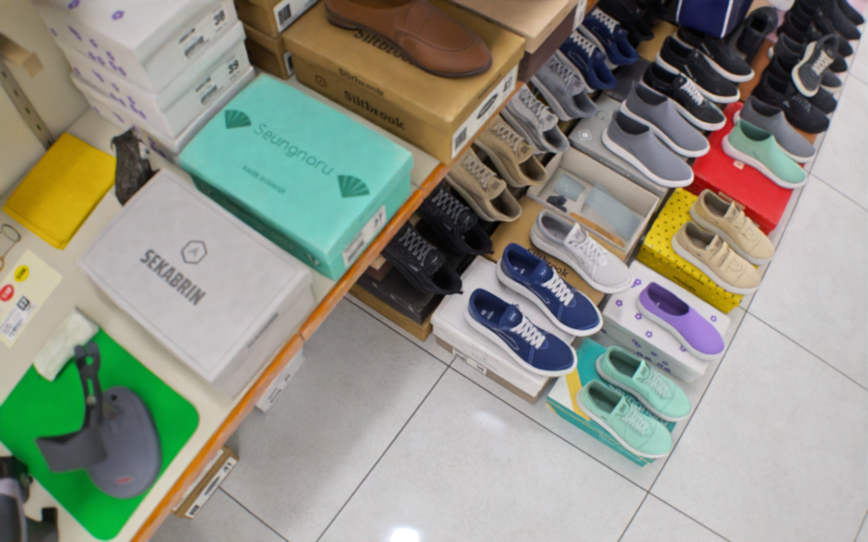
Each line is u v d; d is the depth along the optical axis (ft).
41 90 3.549
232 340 2.922
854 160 7.093
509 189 5.935
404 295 5.497
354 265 3.492
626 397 5.539
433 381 5.943
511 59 3.610
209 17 3.069
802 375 5.997
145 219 3.170
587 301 5.341
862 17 7.519
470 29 3.479
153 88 3.018
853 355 6.084
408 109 3.512
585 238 5.403
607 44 6.237
